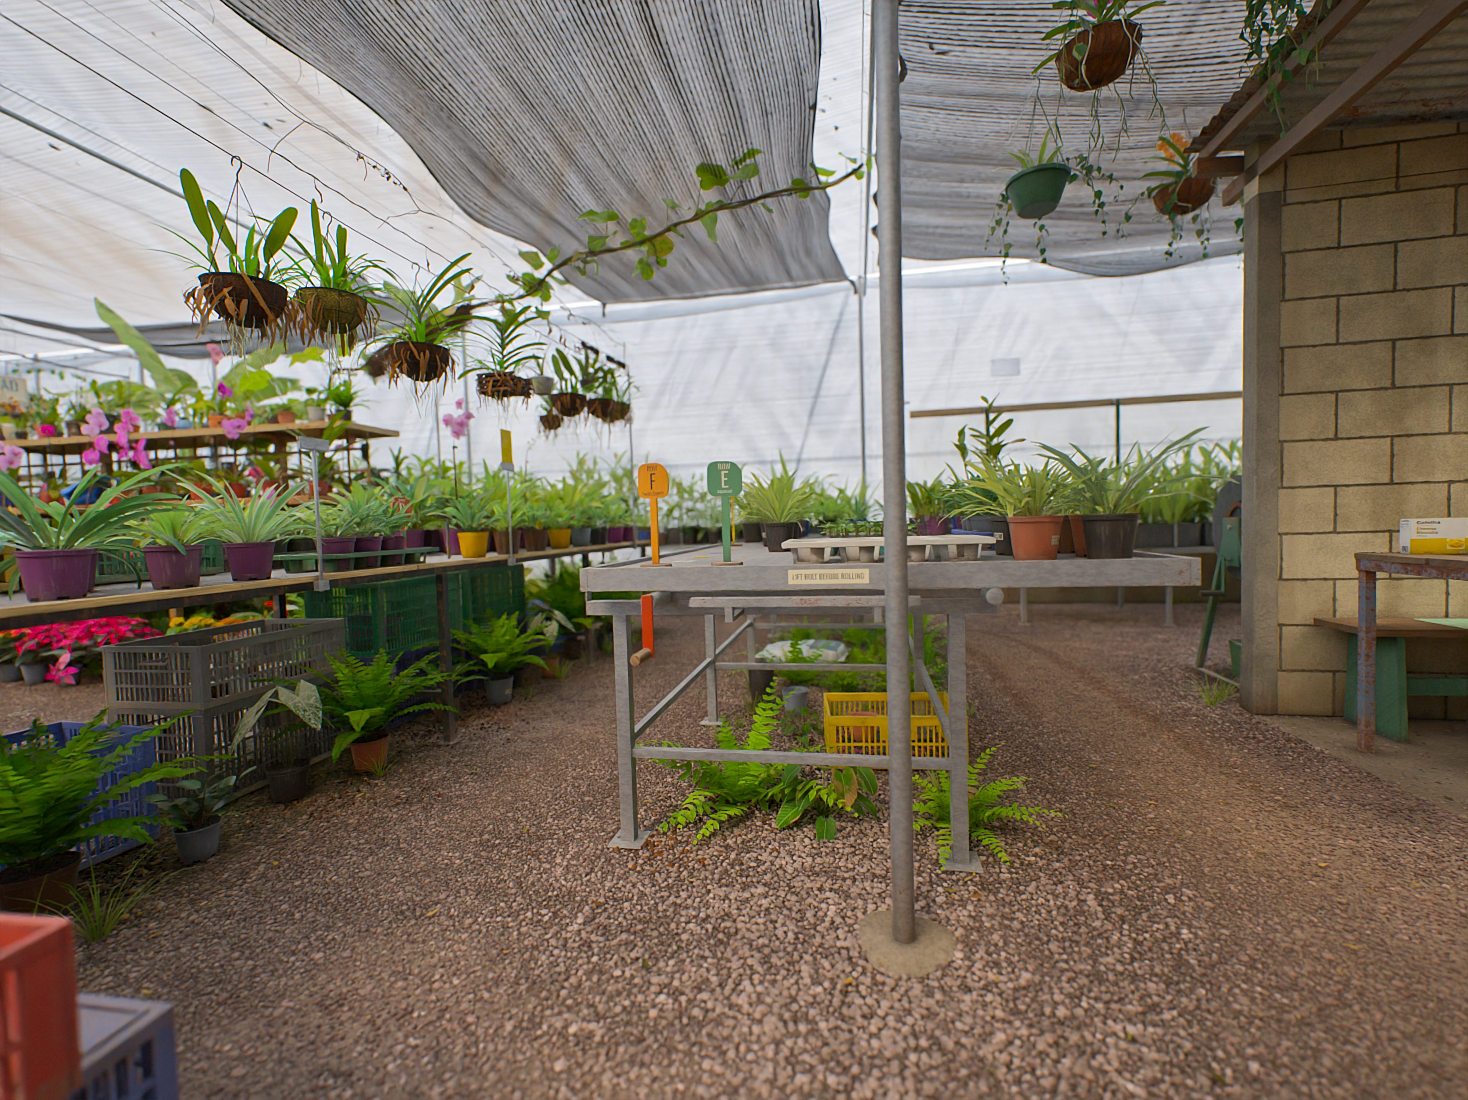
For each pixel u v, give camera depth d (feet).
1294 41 6.705
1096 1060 3.527
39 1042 2.271
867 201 15.250
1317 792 6.734
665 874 5.467
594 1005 4.033
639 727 6.340
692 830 6.267
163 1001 4.213
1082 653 13.535
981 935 4.577
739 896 5.143
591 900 5.134
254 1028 3.947
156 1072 2.775
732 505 10.531
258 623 8.975
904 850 4.439
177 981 4.373
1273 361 8.957
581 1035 3.801
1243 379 9.272
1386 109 8.508
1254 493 9.085
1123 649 13.788
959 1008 3.917
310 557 7.206
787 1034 3.761
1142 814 6.340
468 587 11.697
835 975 4.229
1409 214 8.608
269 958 4.593
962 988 4.084
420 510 11.174
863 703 9.685
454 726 9.085
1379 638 8.264
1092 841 5.848
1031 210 10.294
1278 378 8.956
